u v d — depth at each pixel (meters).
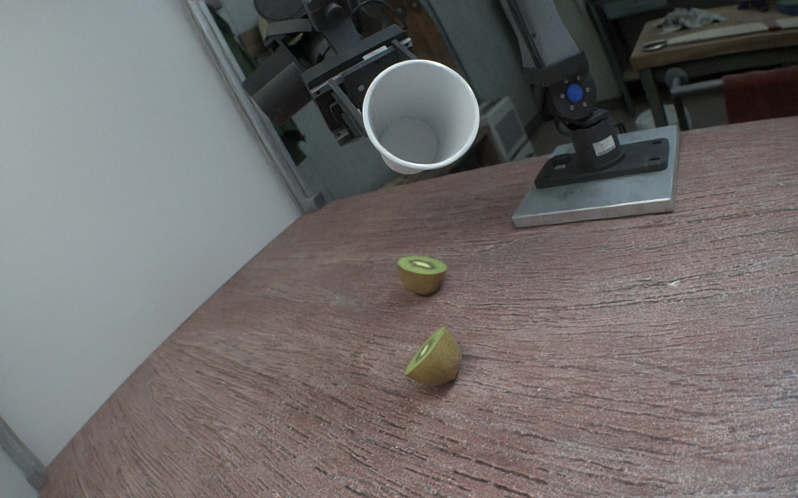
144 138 0.857
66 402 0.672
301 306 0.673
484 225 0.609
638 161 0.485
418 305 0.519
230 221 1.011
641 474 0.217
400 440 0.350
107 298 0.778
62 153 0.710
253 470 0.391
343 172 2.061
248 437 0.444
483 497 0.265
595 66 2.872
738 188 0.379
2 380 0.563
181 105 0.924
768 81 0.661
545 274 0.449
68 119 0.717
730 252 0.320
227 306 0.844
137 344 0.818
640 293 0.351
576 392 0.304
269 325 0.671
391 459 0.335
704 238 0.356
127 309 0.810
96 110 0.767
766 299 0.257
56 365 0.669
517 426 0.306
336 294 0.650
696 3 2.338
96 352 0.744
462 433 0.326
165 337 0.868
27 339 0.626
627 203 0.445
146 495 0.414
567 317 0.378
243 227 1.036
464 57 2.816
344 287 0.657
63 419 0.658
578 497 0.229
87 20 0.725
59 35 0.676
